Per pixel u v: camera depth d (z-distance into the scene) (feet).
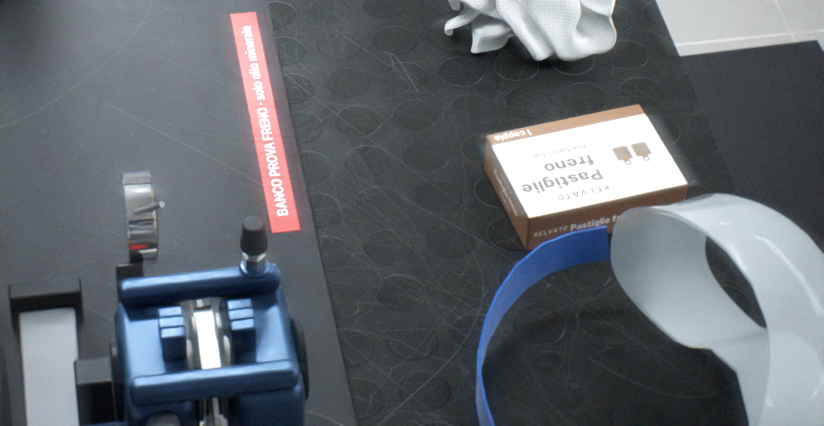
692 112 3.923
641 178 3.681
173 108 3.874
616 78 3.993
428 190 3.766
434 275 3.611
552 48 4.011
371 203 3.740
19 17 4.066
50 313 3.440
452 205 3.738
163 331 2.443
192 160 3.771
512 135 3.762
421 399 3.407
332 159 3.824
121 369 2.465
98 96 3.897
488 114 3.916
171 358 2.454
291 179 3.736
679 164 3.819
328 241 3.670
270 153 3.784
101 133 3.822
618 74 4.002
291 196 3.702
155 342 2.478
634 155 3.725
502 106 3.933
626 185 3.668
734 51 8.779
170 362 2.456
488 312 3.425
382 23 4.111
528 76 3.996
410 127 3.889
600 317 3.541
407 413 3.385
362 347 3.489
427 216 3.717
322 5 4.151
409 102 3.940
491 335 3.468
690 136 3.874
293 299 3.522
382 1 4.161
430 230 3.691
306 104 3.935
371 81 3.984
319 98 3.947
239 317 2.460
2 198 3.697
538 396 3.412
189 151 3.788
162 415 2.403
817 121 8.460
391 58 4.034
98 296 3.525
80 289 3.445
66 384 3.328
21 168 3.753
